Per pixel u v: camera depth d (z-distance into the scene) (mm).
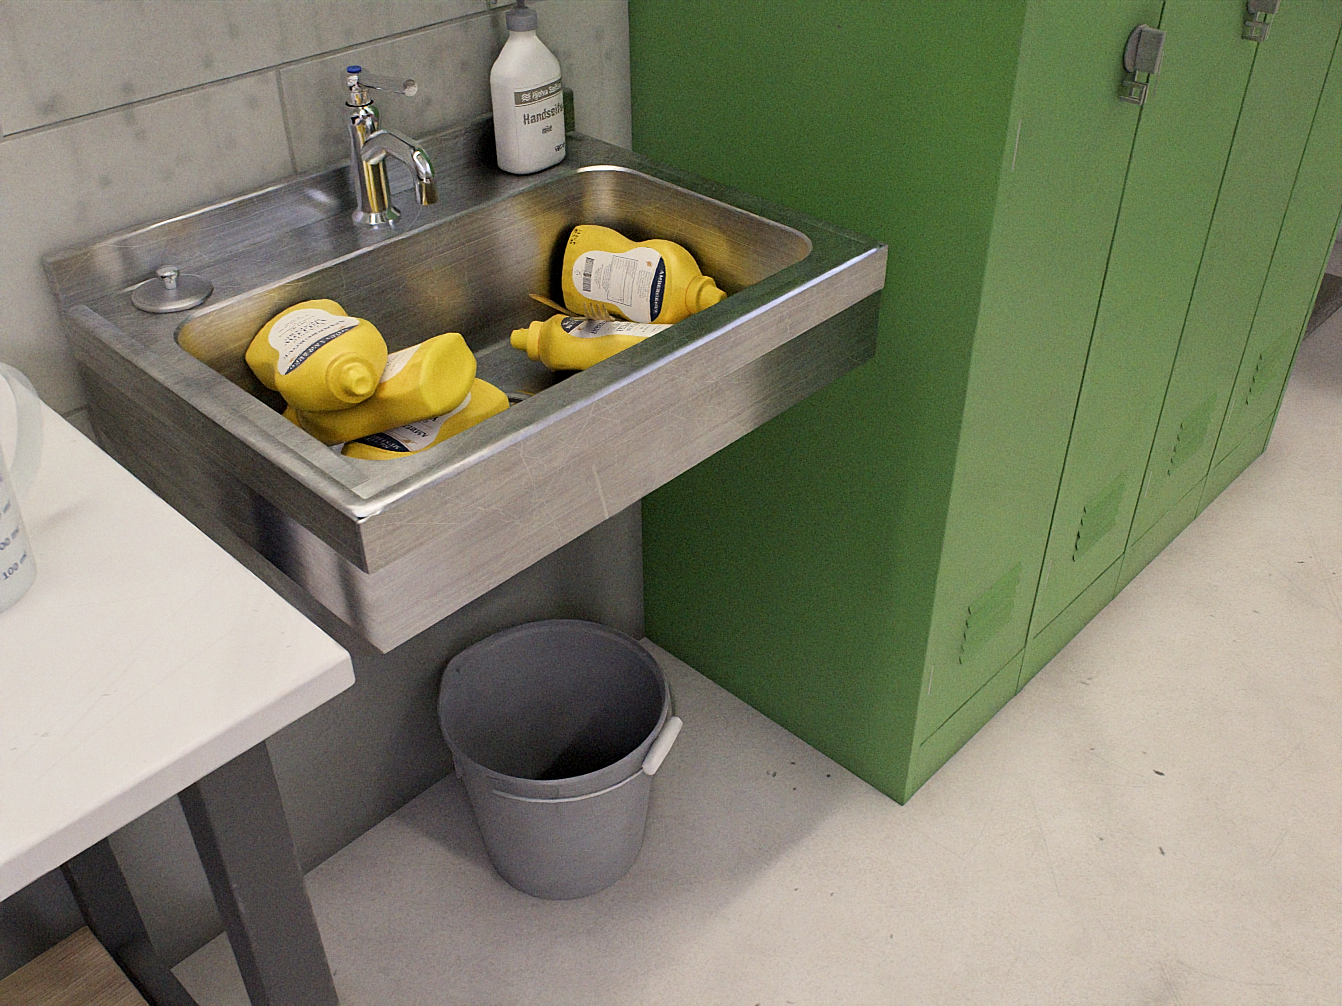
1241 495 2306
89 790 592
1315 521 2242
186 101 1101
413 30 1239
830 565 1609
